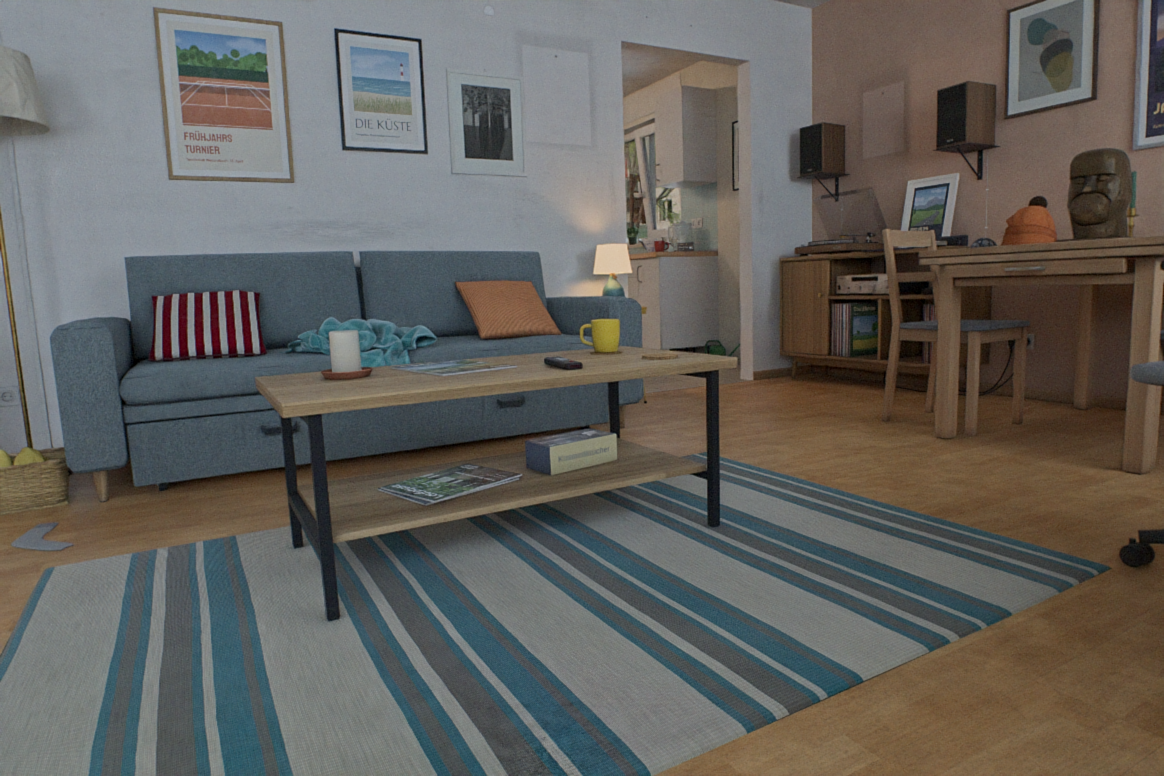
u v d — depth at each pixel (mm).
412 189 3589
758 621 1355
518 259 3584
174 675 1224
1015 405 3064
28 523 2145
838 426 3176
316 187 3374
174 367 2420
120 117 2972
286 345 3073
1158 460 2399
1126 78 3149
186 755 1002
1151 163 3100
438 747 1009
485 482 1757
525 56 3798
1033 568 1542
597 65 4004
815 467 2493
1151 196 3114
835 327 4319
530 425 3035
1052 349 3565
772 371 4845
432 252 3393
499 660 1247
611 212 4144
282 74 3236
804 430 3118
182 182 3108
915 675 1160
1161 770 903
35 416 2938
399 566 1698
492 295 3306
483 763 971
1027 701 1072
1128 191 2620
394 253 3304
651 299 5682
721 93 5577
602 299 3220
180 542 1937
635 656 1244
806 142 4535
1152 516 1854
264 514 2170
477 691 1151
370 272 3243
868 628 1310
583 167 4029
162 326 2646
